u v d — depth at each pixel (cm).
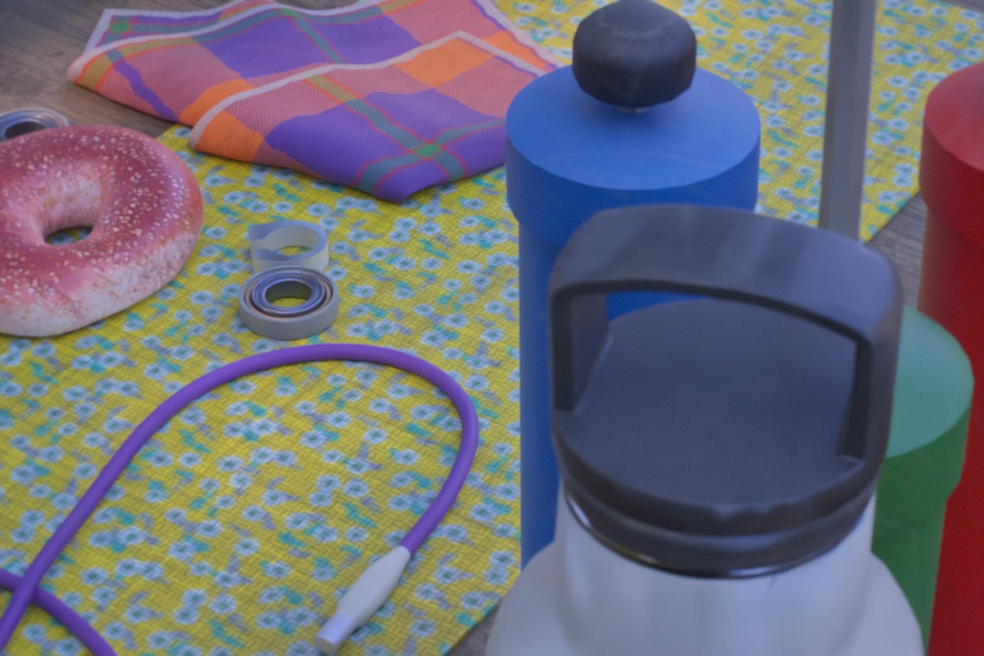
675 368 40.5
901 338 49.1
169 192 84.3
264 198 88.3
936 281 57.5
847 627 40.9
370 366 80.7
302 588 72.5
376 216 87.3
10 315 81.1
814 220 86.9
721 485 38.2
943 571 61.1
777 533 38.3
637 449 38.9
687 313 41.7
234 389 79.8
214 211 87.7
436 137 89.1
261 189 88.7
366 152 88.0
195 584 72.7
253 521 74.8
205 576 72.9
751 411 39.6
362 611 70.7
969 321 57.0
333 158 87.9
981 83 56.5
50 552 72.5
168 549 73.9
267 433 78.1
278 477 76.4
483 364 80.7
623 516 38.7
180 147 91.0
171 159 85.8
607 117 55.5
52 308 81.1
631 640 40.2
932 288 57.8
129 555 73.7
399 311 83.0
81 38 97.6
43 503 75.5
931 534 49.5
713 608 39.2
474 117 91.5
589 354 40.1
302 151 88.3
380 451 77.3
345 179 87.9
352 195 88.4
